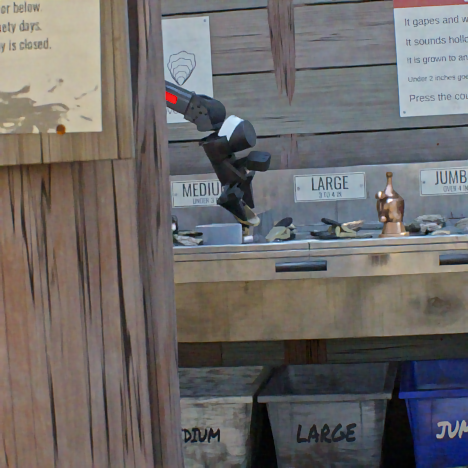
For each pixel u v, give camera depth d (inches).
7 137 41.91
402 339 129.80
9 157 41.92
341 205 128.52
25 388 42.91
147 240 46.03
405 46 128.64
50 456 42.96
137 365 44.48
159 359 46.09
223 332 119.27
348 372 127.80
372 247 99.13
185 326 119.96
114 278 44.10
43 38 41.53
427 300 115.47
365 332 116.68
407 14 128.48
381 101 129.40
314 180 128.88
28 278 42.88
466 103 127.64
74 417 43.21
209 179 131.06
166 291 46.76
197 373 130.86
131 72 44.76
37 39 41.57
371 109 129.63
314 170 128.93
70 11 41.32
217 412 115.67
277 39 131.02
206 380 130.65
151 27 46.39
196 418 116.10
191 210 131.54
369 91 129.60
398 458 121.40
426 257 98.41
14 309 42.93
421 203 126.94
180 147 133.63
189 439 116.44
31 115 41.65
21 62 41.71
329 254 99.80
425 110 128.48
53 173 43.07
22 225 42.84
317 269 98.28
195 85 133.01
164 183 46.92
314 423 114.04
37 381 42.91
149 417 45.01
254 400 121.43
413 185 127.04
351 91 129.96
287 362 132.06
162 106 47.02
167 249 46.99
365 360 130.61
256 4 131.55
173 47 133.33
